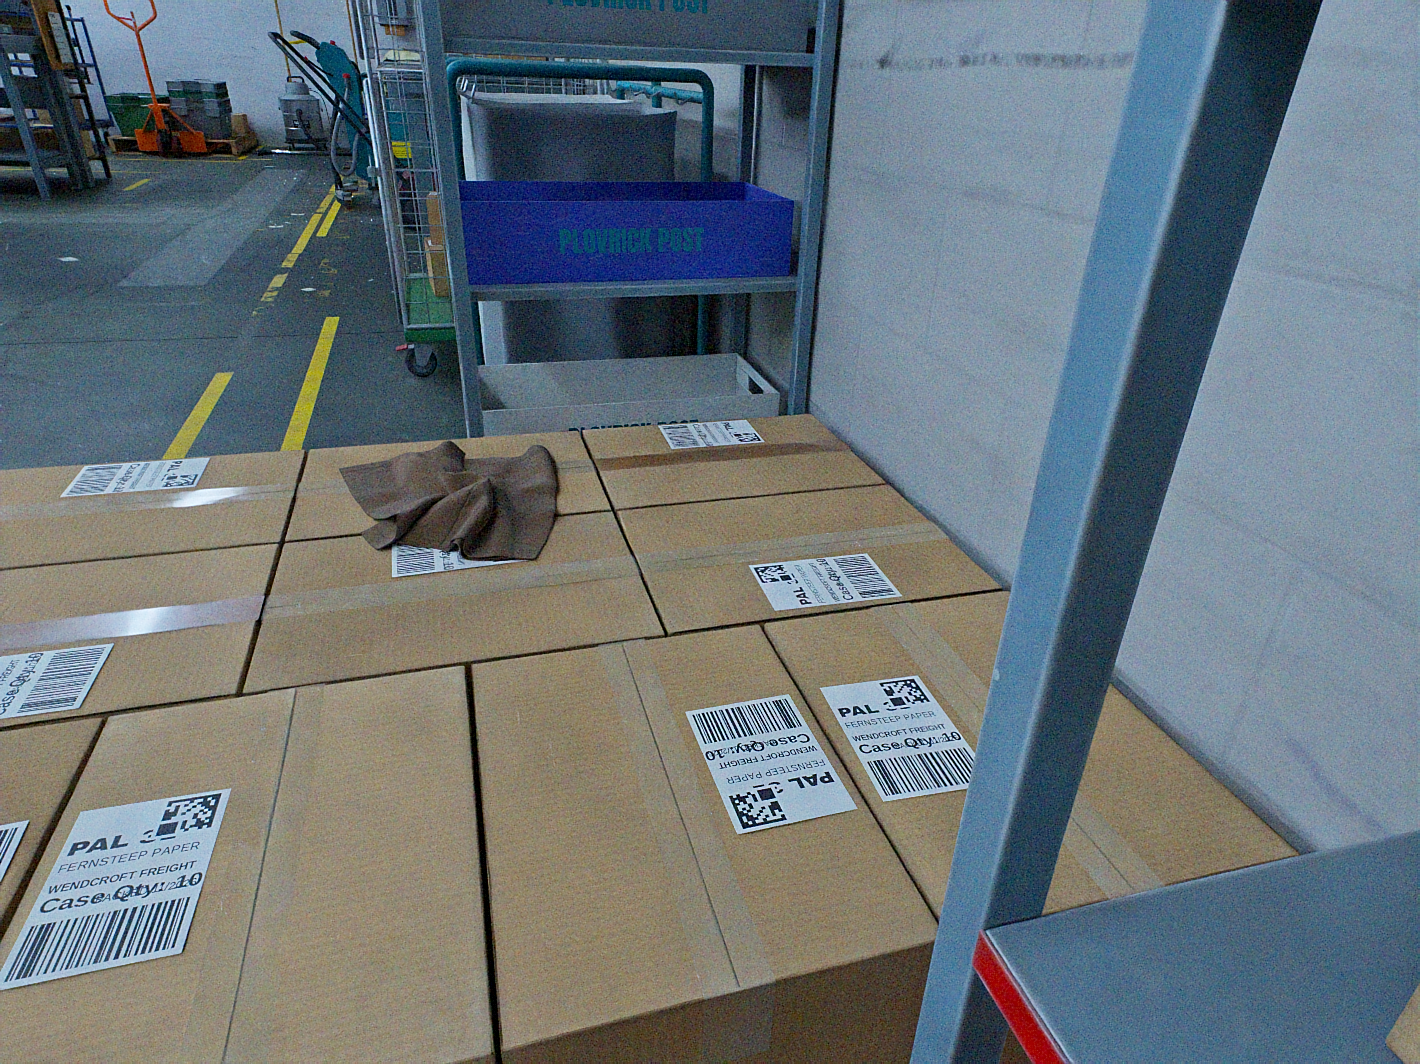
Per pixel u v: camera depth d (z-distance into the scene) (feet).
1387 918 1.299
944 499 3.961
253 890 2.062
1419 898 1.333
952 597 3.326
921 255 3.933
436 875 2.111
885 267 4.262
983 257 3.488
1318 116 2.147
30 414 8.327
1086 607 1.012
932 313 3.894
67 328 10.810
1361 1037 1.138
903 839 2.255
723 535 3.683
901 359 4.204
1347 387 2.141
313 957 1.916
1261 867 1.371
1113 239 0.870
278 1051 1.740
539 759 2.470
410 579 3.300
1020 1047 2.327
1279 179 2.256
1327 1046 1.125
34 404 8.555
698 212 4.838
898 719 2.665
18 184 20.697
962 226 3.605
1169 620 2.756
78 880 2.077
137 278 13.207
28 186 20.508
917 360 4.061
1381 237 2.034
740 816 2.300
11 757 2.428
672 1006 1.842
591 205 4.667
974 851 1.252
